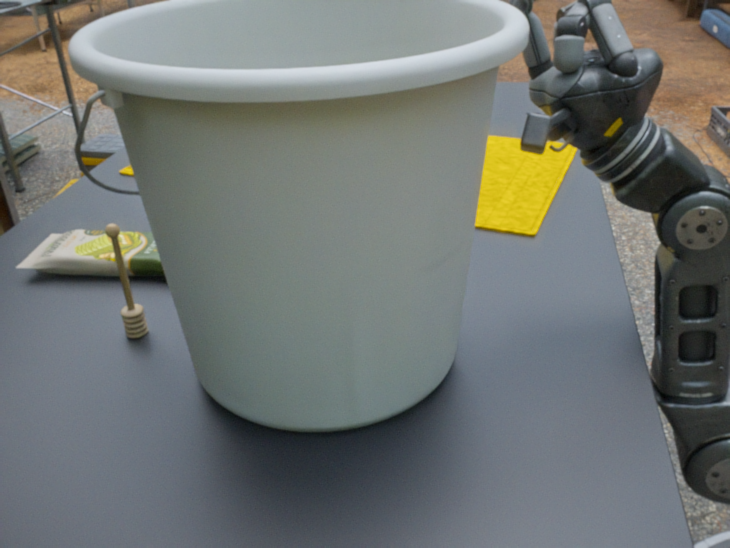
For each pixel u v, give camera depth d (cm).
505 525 44.3
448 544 43.2
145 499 47.1
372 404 50.2
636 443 50.1
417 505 45.9
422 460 49.4
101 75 37.8
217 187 40.0
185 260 45.4
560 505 45.5
